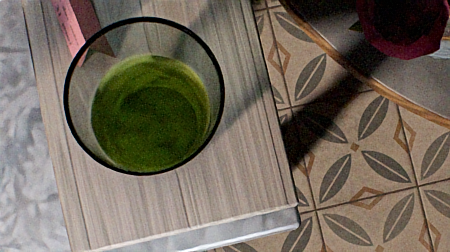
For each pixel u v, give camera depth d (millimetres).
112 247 817
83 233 812
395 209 1763
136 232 818
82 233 812
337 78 1772
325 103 1765
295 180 1746
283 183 836
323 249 1741
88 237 813
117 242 815
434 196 1774
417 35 998
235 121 836
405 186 1769
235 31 843
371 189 1761
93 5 830
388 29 985
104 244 814
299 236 1738
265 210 833
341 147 1761
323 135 1759
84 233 812
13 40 977
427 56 1485
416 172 1774
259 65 843
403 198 1767
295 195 837
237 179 832
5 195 963
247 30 845
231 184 831
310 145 1755
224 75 839
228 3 845
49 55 822
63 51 824
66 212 812
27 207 964
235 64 841
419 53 998
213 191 829
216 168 831
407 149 1776
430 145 1781
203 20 841
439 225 1770
